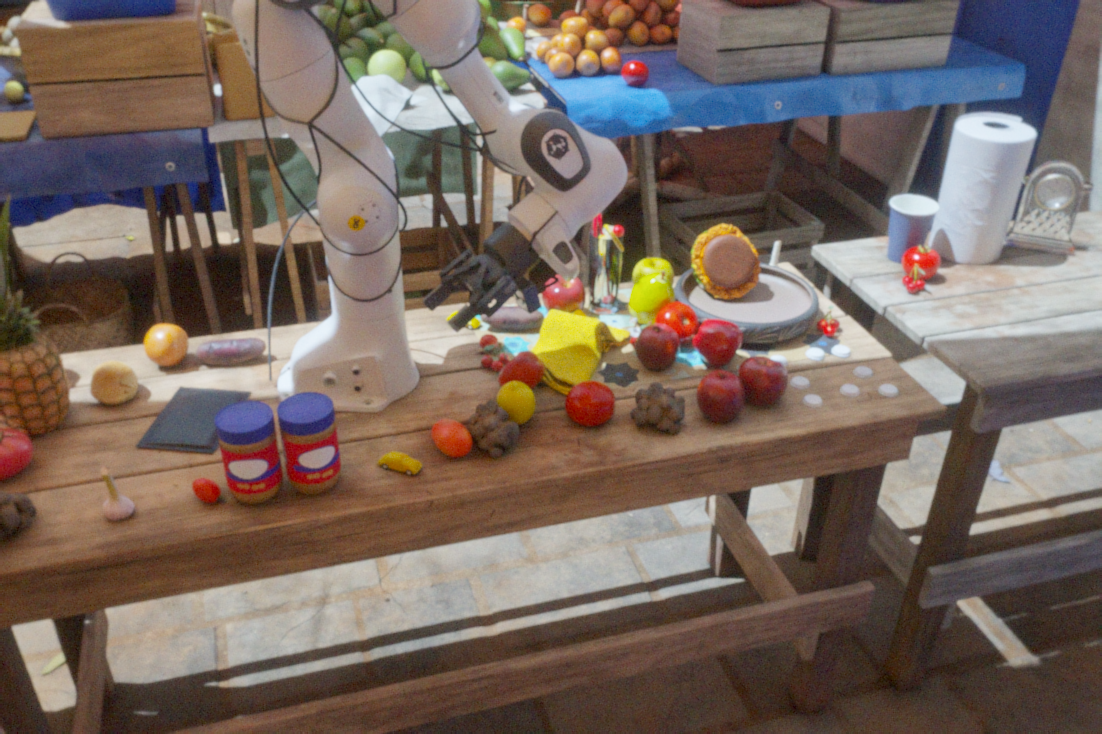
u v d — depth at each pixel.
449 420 1.468
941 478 1.813
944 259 1.977
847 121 4.590
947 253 1.969
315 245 3.201
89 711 1.702
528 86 2.964
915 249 1.892
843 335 1.782
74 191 2.582
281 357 1.696
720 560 2.295
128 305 3.026
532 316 1.755
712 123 2.994
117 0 2.463
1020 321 1.776
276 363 1.679
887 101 3.141
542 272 1.491
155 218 2.744
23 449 1.400
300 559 1.404
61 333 2.880
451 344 1.738
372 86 2.752
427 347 1.728
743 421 1.555
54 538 1.312
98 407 1.564
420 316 1.821
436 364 1.682
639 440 1.510
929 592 1.869
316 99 1.334
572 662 1.684
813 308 1.759
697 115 2.977
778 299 1.852
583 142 1.393
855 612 1.835
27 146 2.518
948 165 1.924
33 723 1.456
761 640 1.799
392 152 3.759
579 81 3.018
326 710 1.577
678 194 4.151
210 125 2.631
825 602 1.794
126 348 1.714
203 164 2.640
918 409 1.589
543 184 1.406
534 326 1.763
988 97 3.243
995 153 1.835
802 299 1.842
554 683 1.699
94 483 1.408
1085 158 3.309
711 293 1.868
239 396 1.583
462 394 1.608
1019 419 1.684
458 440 1.439
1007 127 1.884
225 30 3.158
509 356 1.705
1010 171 1.853
